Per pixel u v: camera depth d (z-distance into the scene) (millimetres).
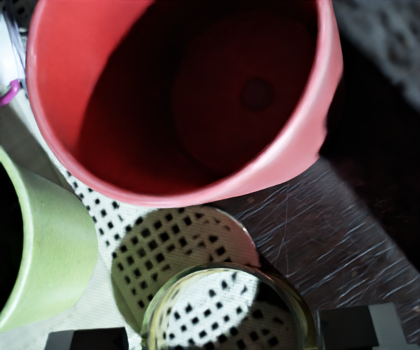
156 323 387
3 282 429
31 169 433
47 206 367
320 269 383
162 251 406
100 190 314
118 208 416
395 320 174
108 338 178
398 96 381
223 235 398
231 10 398
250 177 300
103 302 413
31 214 333
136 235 411
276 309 386
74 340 179
